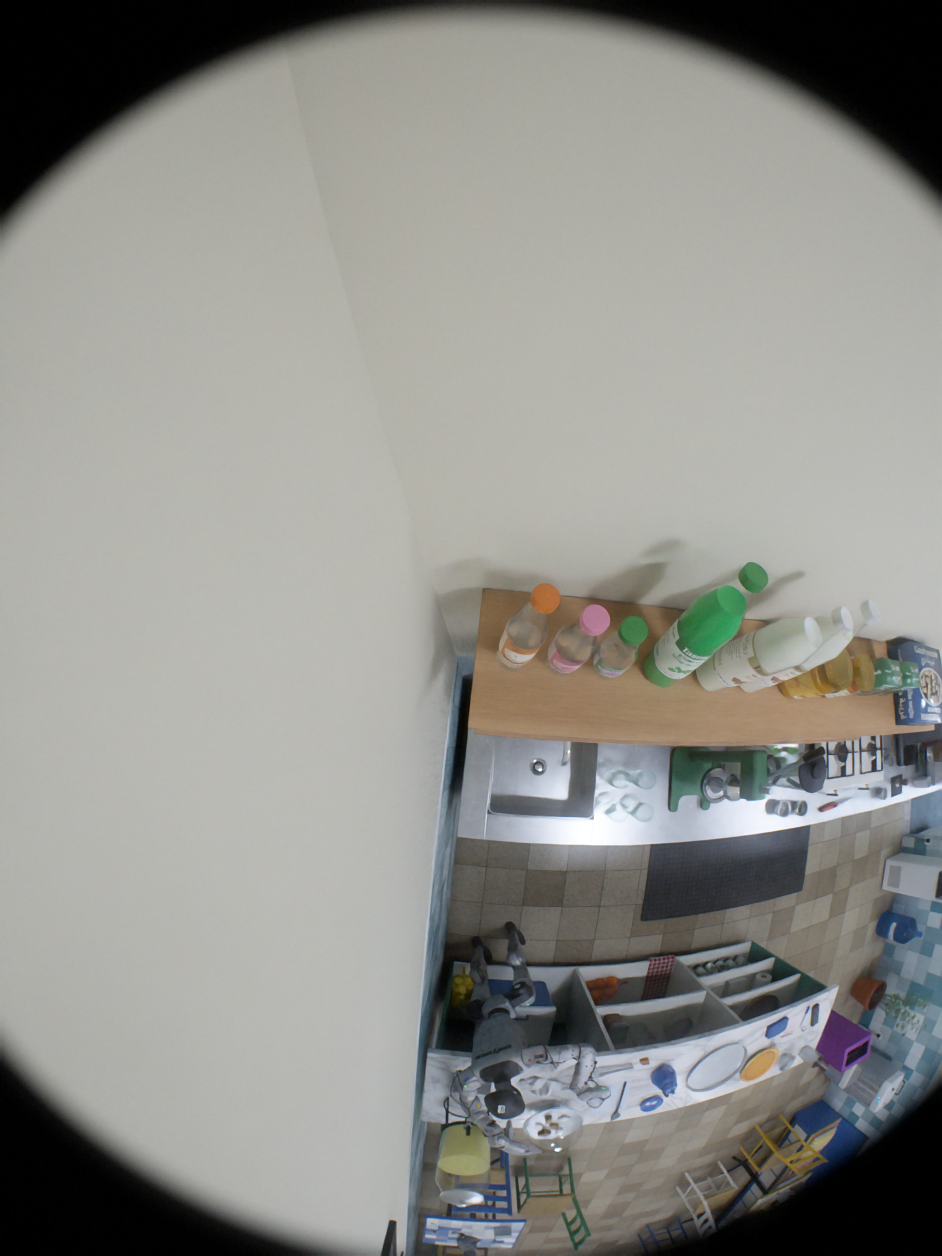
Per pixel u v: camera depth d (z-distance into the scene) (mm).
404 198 103
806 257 82
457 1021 1443
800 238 73
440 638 770
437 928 1182
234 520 132
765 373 173
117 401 60
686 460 281
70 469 52
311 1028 171
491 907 1817
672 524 378
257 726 164
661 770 1222
